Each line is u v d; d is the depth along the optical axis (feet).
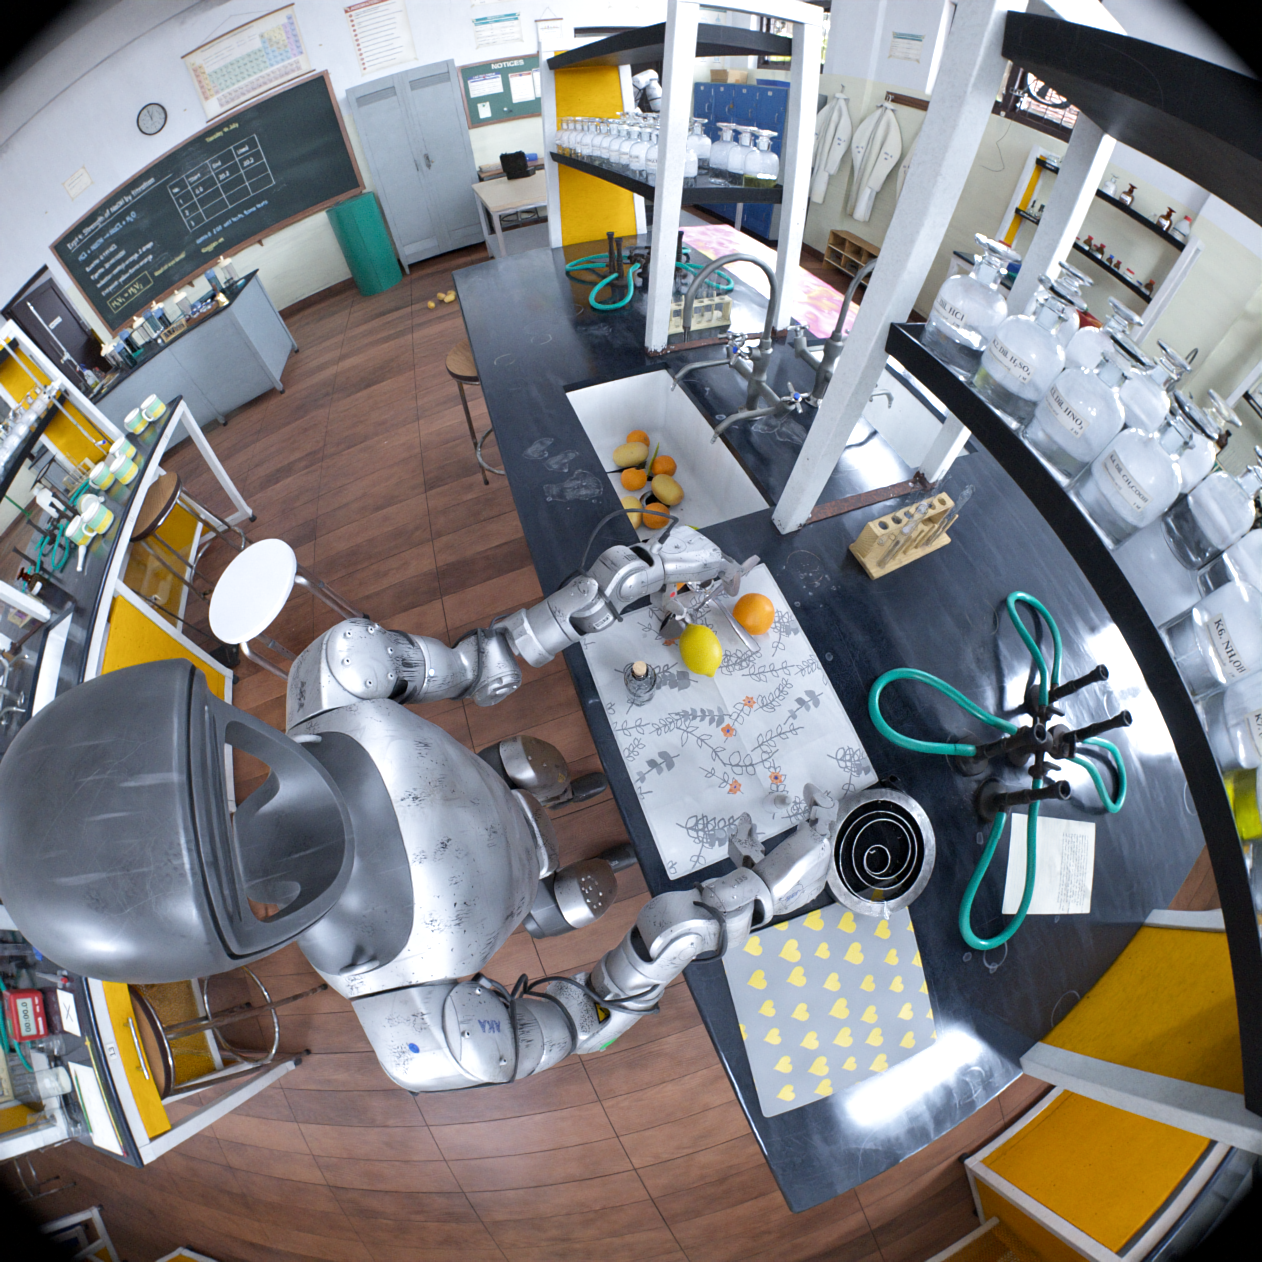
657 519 2.954
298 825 0.571
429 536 5.698
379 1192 2.112
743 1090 1.182
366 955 0.627
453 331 8.271
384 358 8.039
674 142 1.625
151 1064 1.202
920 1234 1.511
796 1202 0.870
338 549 5.718
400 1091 2.829
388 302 9.582
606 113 2.942
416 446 6.549
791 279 2.664
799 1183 0.924
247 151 5.419
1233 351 2.020
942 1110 0.990
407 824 0.787
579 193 3.773
